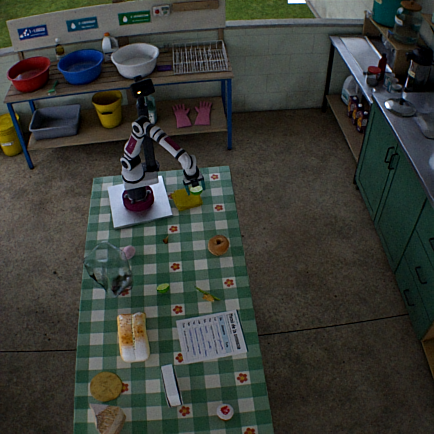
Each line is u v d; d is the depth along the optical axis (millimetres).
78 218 3467
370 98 3114
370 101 3089
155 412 1750
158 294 2133
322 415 2437
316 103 4352
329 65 3962
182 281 2182
